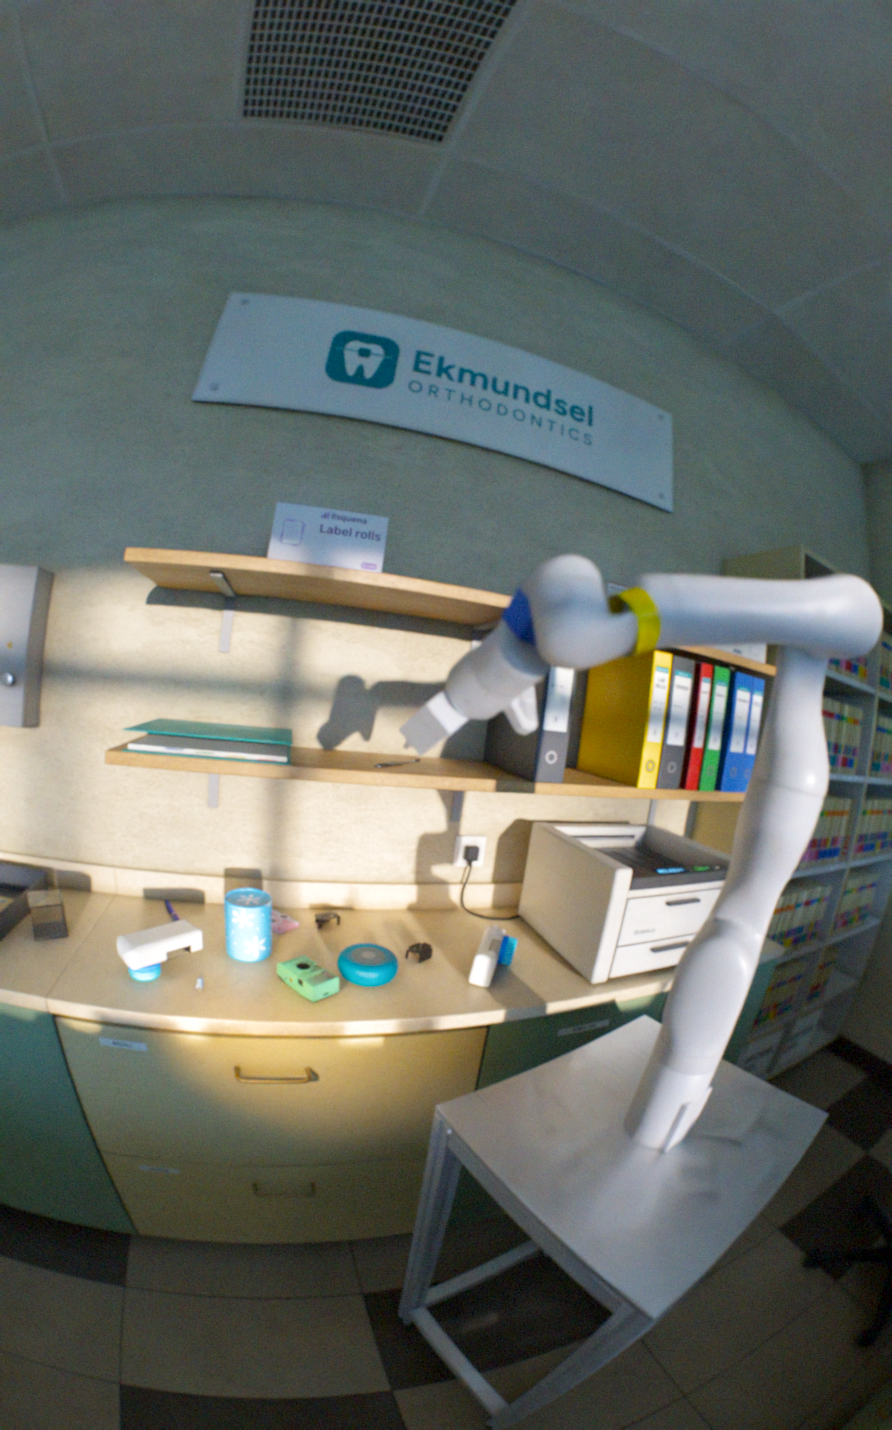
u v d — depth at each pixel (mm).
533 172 754
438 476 1155
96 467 897
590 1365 263
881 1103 1247
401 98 500
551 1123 559
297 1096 756
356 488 1101
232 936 880
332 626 1132
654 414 1299
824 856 1382
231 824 1117
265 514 1047
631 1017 966
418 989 889
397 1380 477
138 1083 662
